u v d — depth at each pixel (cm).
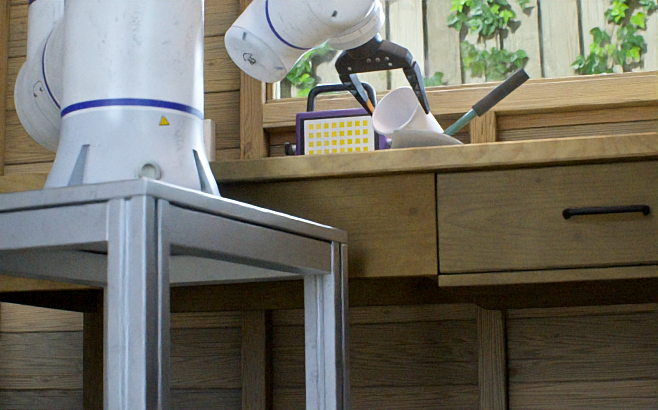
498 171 143.6
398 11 296.7
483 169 144.9
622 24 282.7
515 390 198.0
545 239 140.9
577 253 139.8
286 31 148.5
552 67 284.9
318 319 134.9
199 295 204.7
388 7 297.9
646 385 192.8
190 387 212.0
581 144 139.4
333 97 211.6
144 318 98.7
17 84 147.7
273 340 209.5
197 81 126.7
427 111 179.9
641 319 194.7
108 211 102.1
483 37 289.9
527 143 141.0
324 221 148.2
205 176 124.2
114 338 99.7
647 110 199.9
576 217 140.4
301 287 200.5
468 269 142.6
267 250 120.4
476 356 200.4
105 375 145.7
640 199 138.9
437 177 145.5
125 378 99.3
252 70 158.7
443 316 202.9
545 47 286.4
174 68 123.4
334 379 132.3
